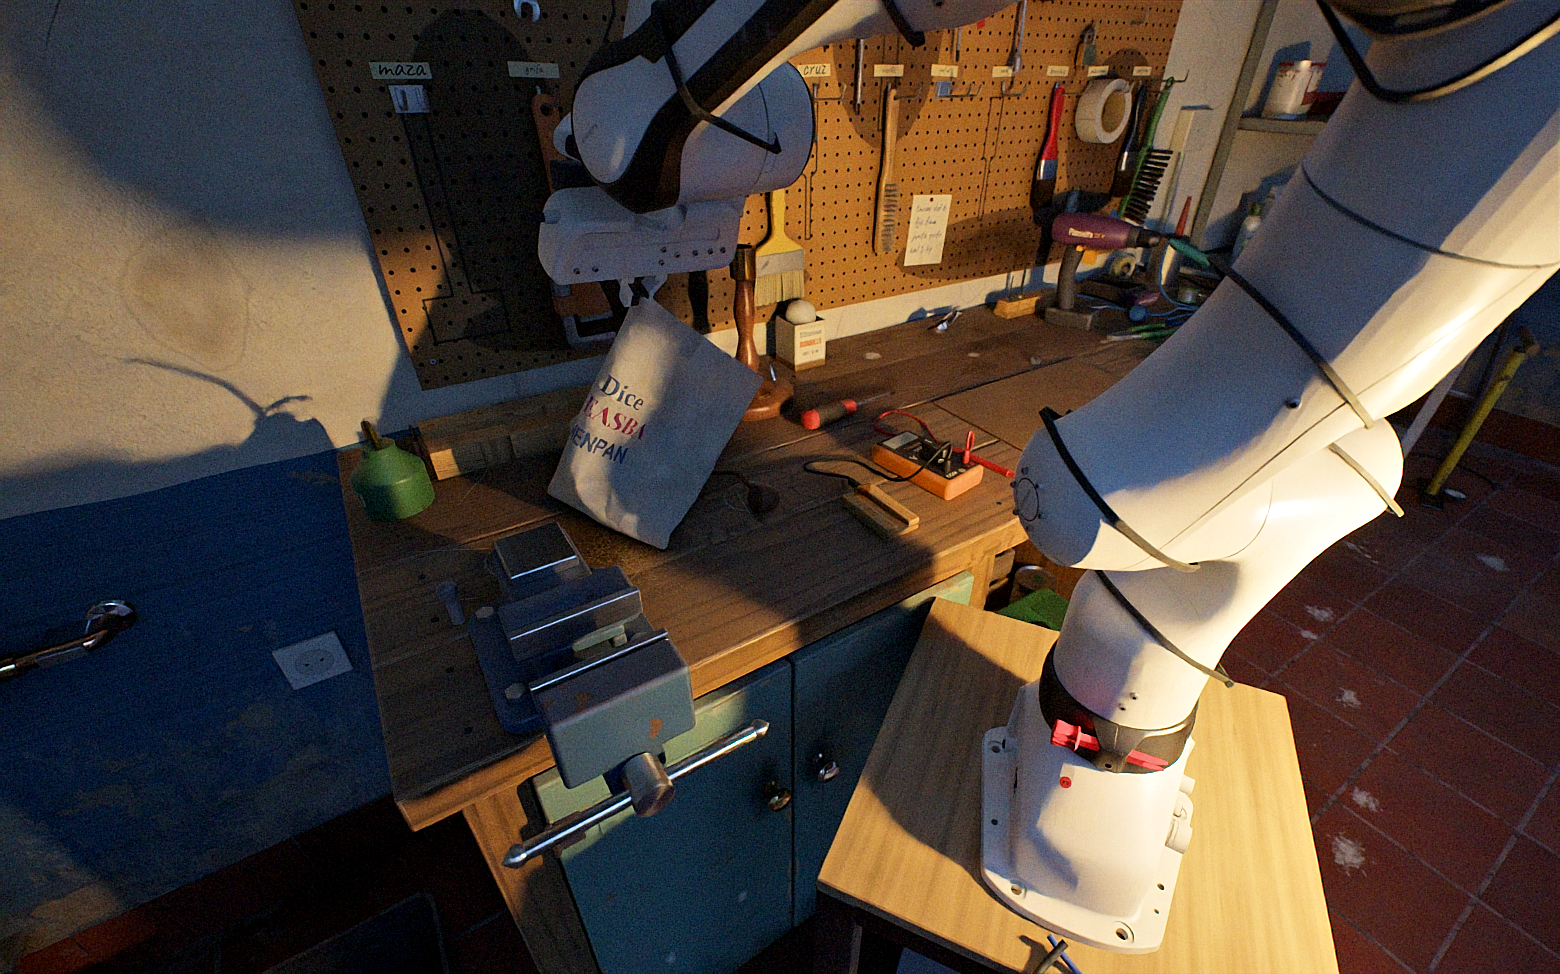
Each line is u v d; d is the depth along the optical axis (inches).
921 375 47.36
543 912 29.54
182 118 28.36
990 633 31.23
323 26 28.73
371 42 29.80
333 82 29.73
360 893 50.07
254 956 46.52
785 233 45.70
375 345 36.21
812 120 19.64
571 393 40.48
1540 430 105.91
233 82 28.69
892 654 34.09
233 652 39.59
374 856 52.43
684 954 36.92
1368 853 53.45
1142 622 18.78
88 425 31.30
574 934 31.65
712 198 19.67
